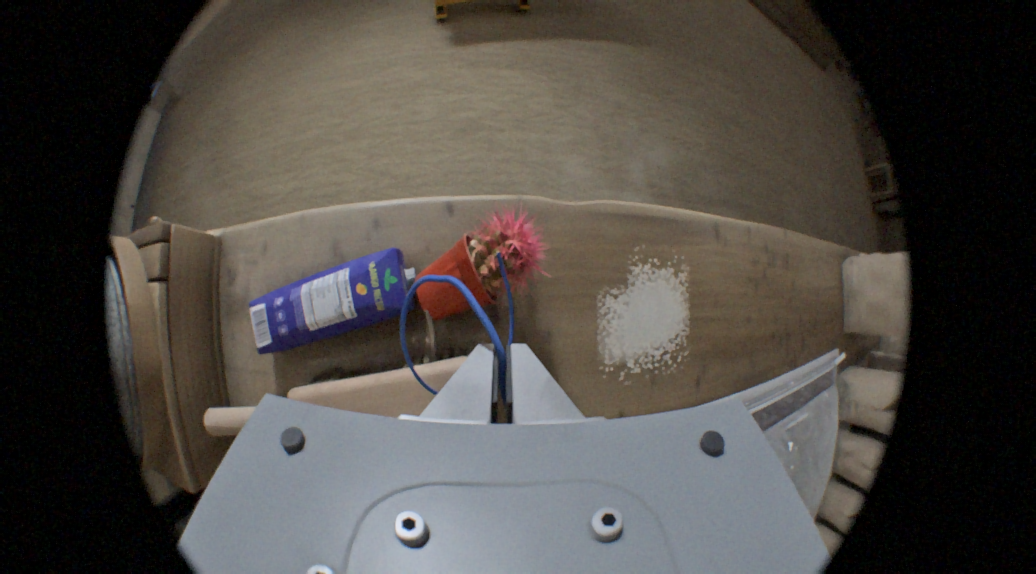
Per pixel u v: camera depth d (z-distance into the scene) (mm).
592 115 1106
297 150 955
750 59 1293
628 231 299
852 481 250
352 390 205
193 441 162
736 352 320
